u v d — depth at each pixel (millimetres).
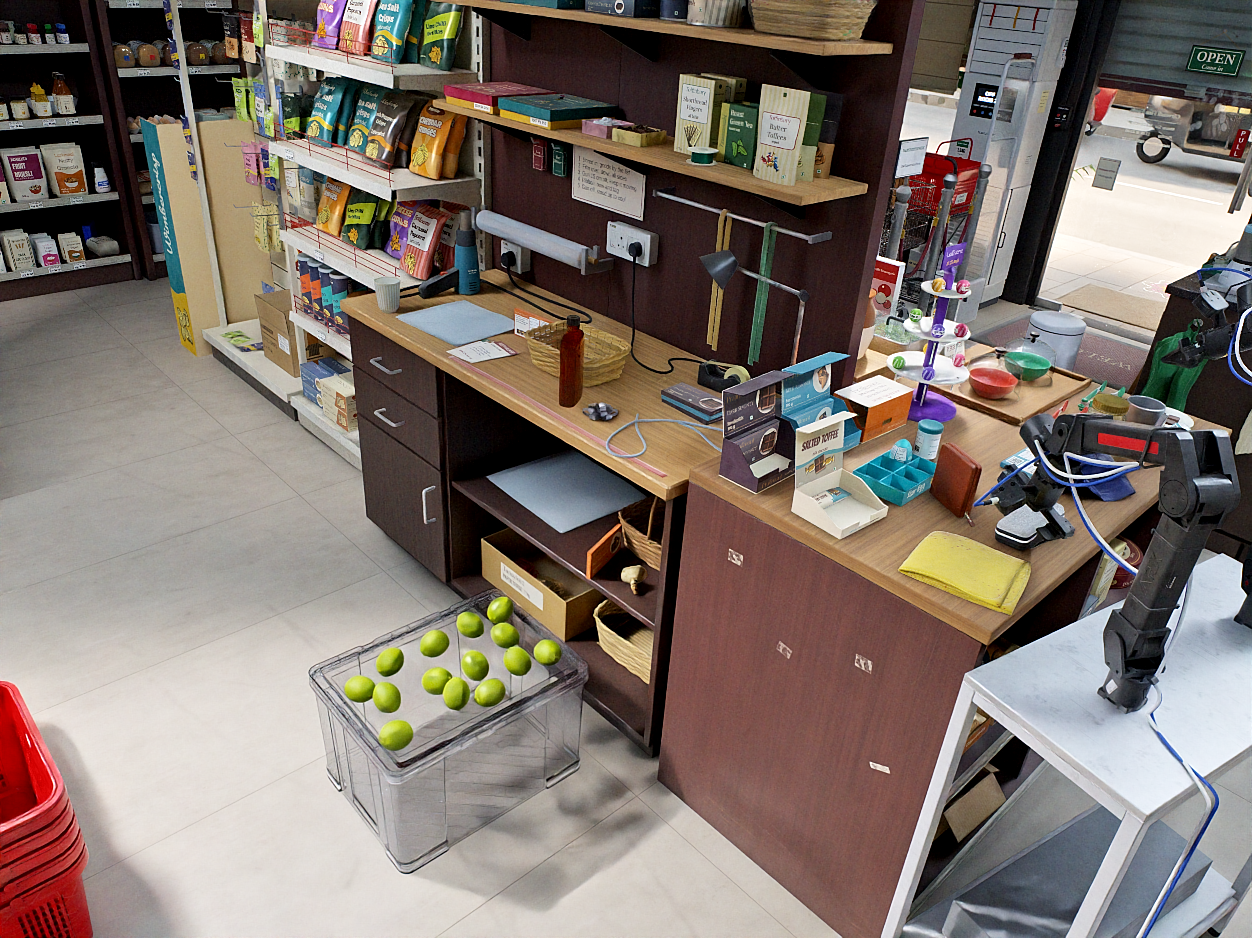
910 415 2129
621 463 1986
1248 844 2239
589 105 2430
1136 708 1421
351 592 2901
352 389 3519
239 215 4272
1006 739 1886
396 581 2965
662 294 2569
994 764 2262
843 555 1643
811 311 2213
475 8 2489
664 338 2617
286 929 1906
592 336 2444
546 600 2607
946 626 1524
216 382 4173
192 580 2906
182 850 2054
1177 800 1298
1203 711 1434
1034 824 2259
